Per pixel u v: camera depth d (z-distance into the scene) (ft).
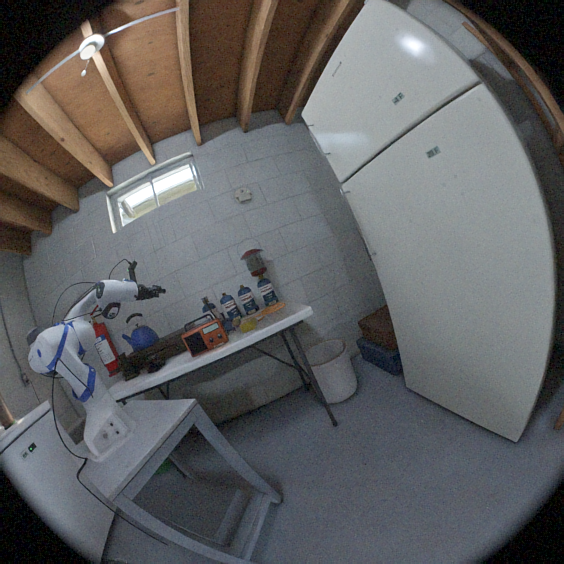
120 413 1.363
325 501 1.820
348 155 2.330
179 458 2.283
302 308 3.054
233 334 3.215
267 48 2.287
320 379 3.911
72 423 2.866
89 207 3.600
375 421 3.008
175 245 4.336
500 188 0.861
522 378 0.985
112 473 0.738
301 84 3.289
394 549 0.695
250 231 4.761
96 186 3.606
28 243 2.757
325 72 1.644
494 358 1.365
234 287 4.709
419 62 0.723
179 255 4.370
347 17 1.397
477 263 1.369
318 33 1.779
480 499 0.667
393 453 2.181
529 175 0.556
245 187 4.690
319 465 2.550
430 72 0.729
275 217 4.897
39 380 2.455
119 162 3.748
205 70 2.422
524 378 0.958
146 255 4.158
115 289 2.050
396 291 2.726
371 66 1.130
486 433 1.455
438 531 0.637
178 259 4.367
